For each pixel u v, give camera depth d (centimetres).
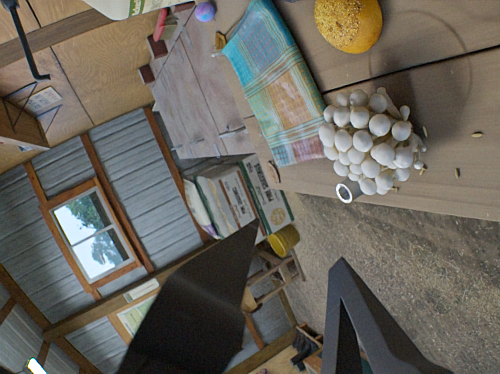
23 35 30.4
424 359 7.9
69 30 74.6
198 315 5.3
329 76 33.5
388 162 22.7
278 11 35.2
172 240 326.4
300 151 43.7
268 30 36.3
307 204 235.5
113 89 172.7
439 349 156.5
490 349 119.3
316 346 328.9
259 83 45.7
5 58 67.4
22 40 30.3
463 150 22.4
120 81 162.7
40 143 131.9
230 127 96.4
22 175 255.2
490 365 122.0
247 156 249.2
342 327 10.7
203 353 5.0
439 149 24.8
